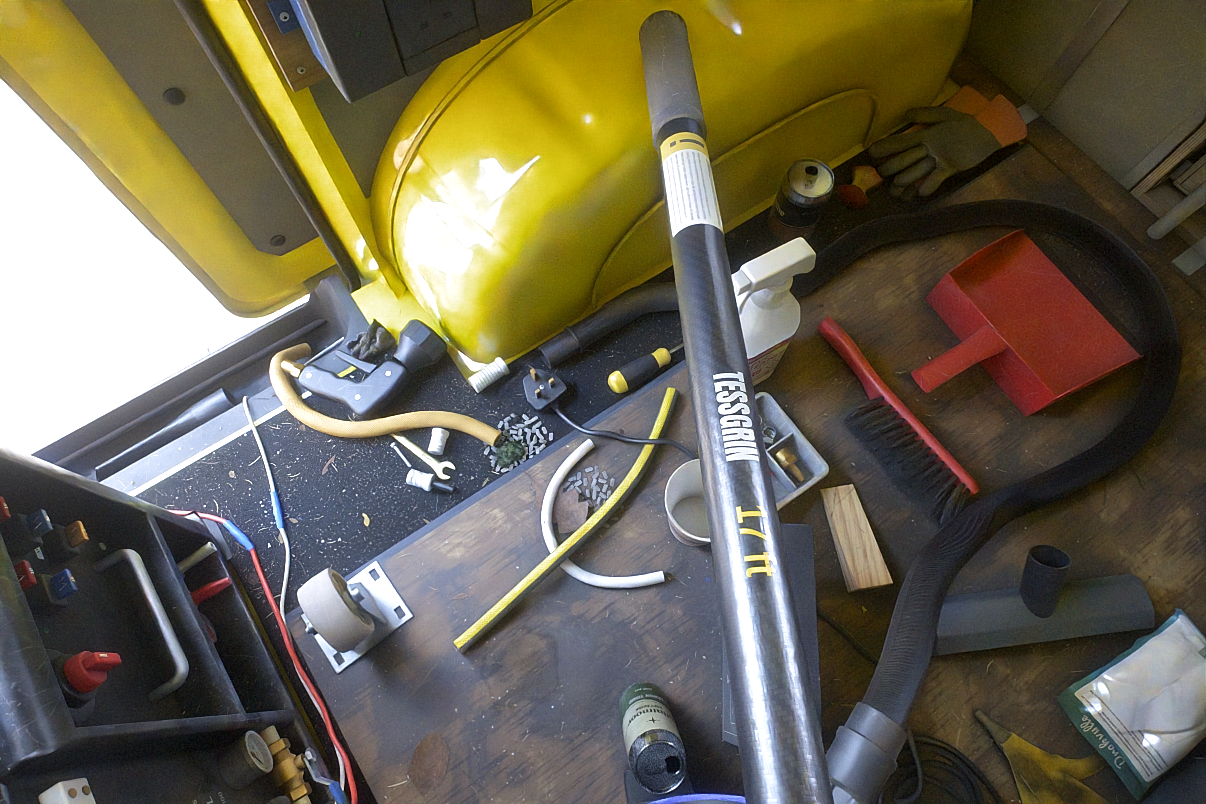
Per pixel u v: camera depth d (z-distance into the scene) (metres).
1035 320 0.962
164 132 0.794
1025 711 0.785
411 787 0.750
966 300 0.905
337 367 0.952
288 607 0.827
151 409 1.018
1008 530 0.859
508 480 0.874
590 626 0.812
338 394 0.894
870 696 0.574
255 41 0.627
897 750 0.552
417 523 0.865
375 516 0.867
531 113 0.741
